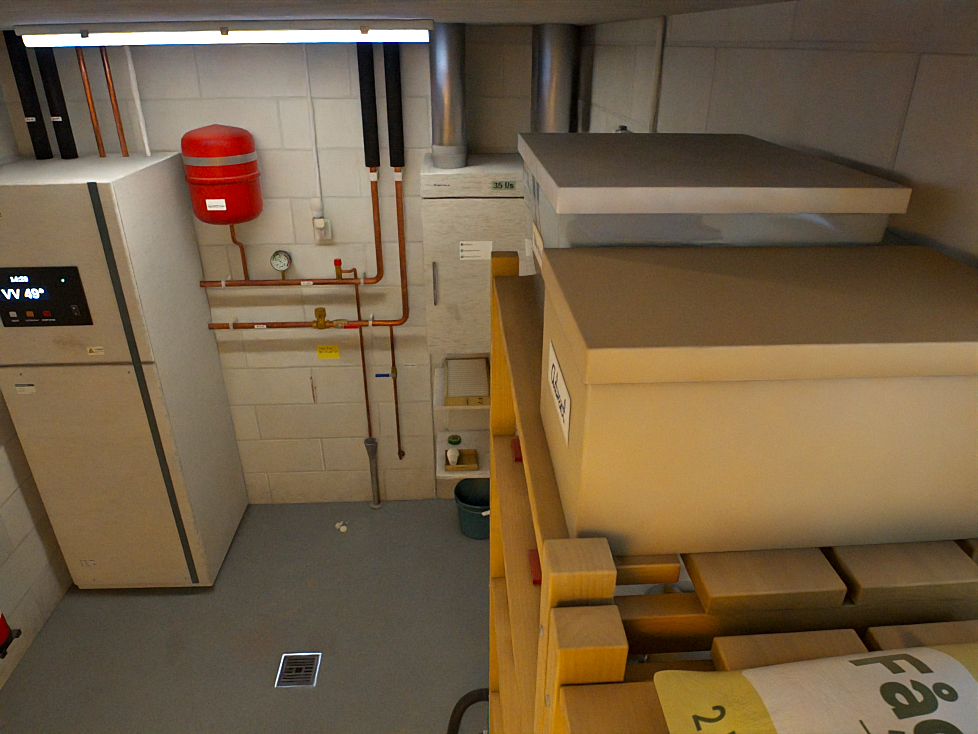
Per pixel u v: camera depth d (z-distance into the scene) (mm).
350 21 1855
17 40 2314
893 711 293
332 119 2634
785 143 976
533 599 831
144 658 2567
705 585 451
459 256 2433
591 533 464
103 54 2362
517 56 2570
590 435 427
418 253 2902
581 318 439
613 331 420
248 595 2877
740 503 460
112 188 2098
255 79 2551
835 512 469
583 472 440
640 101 1735
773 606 450
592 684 403
